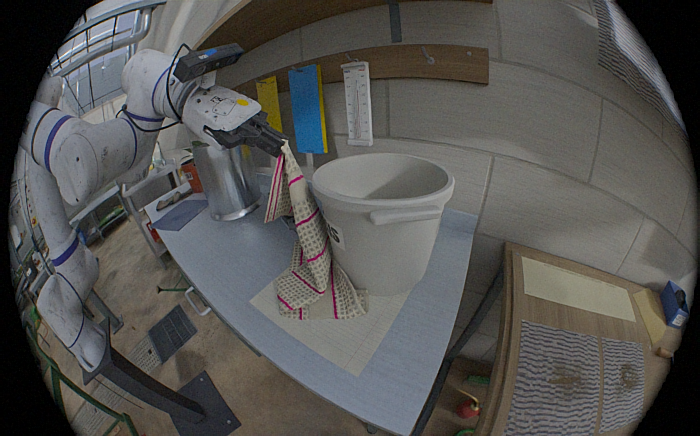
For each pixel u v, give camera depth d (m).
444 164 0.462
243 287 0.384
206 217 0.644
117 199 2.661
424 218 0.228
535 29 0.176
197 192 0.864
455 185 0.473
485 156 0.399
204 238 0.535
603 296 0.230
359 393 0.223
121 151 0.168
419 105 0.417
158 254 1.521
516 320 0.265
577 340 0.190
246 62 0.568
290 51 0.478
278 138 0.281
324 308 0.335
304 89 0.475
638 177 0.152
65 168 0.071
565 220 0.343
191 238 0.539
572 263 0.349
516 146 0.347
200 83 0.210
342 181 0.405
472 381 0.623
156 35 0.760
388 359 0.262
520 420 0.133
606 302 0.215
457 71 0.319
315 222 0.336
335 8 0.318
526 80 0.260
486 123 0.361
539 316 0.258
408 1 0.273
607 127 0.180
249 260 0.452
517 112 0.309
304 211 0.319
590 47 0.107
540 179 0.346
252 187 0.634
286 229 0.549
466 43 0.284
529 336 0.233
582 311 0.230
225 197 0.574
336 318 0.319
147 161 0.267
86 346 0.182
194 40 0.614
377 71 0.400
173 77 0.180
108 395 0.397
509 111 0.319
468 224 0.480
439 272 0.394
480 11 0.219
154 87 0.175
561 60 0.182
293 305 0.327
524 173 0.364
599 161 0.229
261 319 0.324
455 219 0.493
